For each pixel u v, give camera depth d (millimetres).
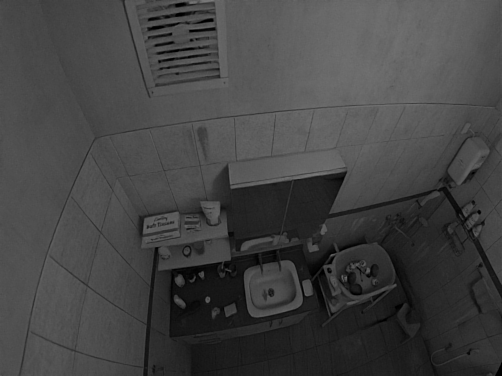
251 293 1720
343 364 1914
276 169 1004
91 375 570
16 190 404
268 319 1513
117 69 668
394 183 1447
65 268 564
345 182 1320
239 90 807
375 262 1933
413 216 1967
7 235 356
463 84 920
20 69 411
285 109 898
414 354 1849
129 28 594
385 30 713
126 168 952
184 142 916
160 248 1279
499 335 1007
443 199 1722
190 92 778
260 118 899
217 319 1517
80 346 557
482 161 1185
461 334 1388
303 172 990
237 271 1745
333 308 1995
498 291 1059
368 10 660
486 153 1129
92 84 678
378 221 1839
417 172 1413
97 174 812
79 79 654
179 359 1595
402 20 687
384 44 751
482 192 1271
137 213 1184
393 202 1648
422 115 1032
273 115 900
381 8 656
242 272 1739
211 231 1182
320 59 769
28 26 421
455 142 1257
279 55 739
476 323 1233
